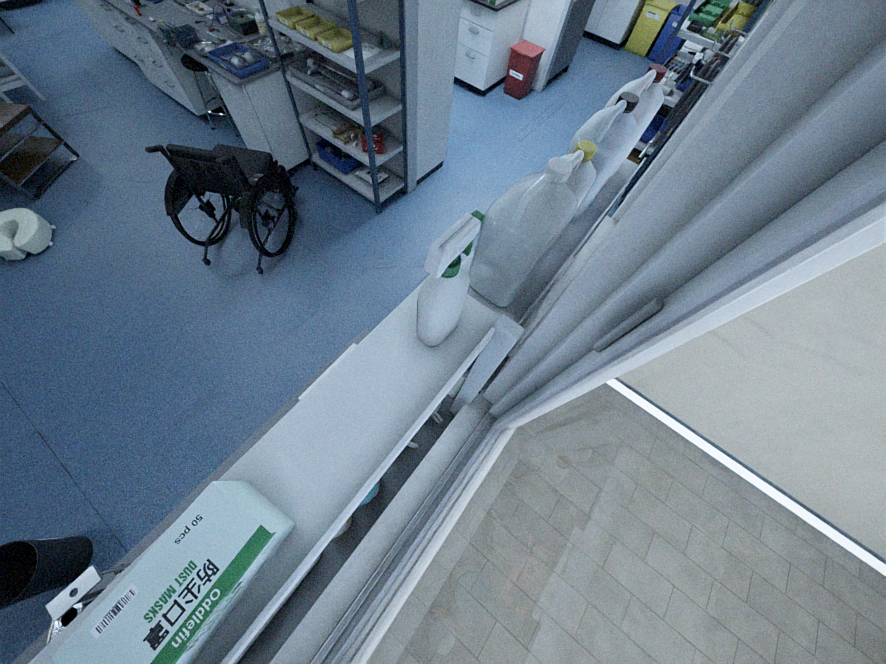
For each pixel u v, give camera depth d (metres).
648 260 0.341
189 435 1.911
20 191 2.551
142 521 1.700
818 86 0.200
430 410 0.488
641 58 4.803
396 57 2.015
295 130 2.745
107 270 2.381
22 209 2.423
